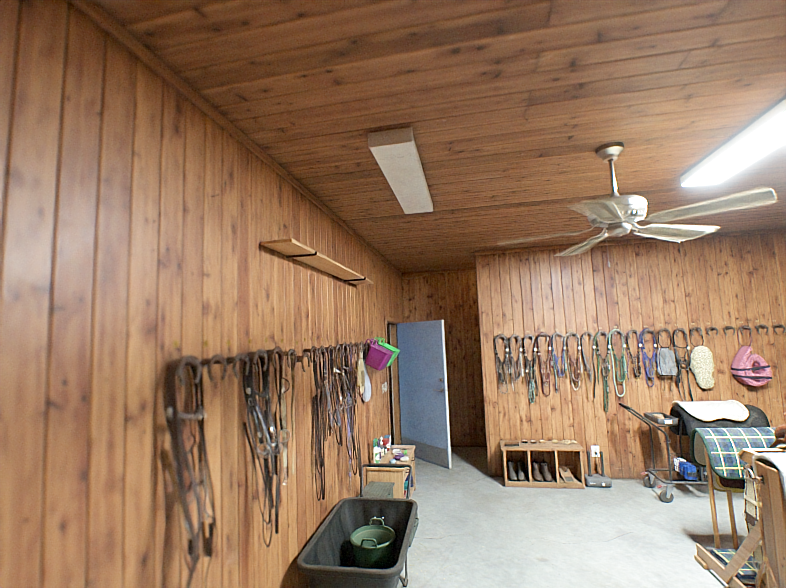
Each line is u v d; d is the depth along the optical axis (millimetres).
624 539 3380
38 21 1073
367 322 4443
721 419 4029
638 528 3553
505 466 4683
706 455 3043
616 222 2313
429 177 2765
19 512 961
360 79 1678
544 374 4994
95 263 1214
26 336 1005
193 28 1361
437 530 3697
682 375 4714
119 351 1277
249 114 1903
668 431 4685
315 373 2766
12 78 1003
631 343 4856
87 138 1206
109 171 1278
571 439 4892
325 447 2989
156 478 1392
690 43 1523
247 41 1434
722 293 4704
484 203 3371
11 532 941
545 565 3061
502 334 5154
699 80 1760
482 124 2085
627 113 2022
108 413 1223
